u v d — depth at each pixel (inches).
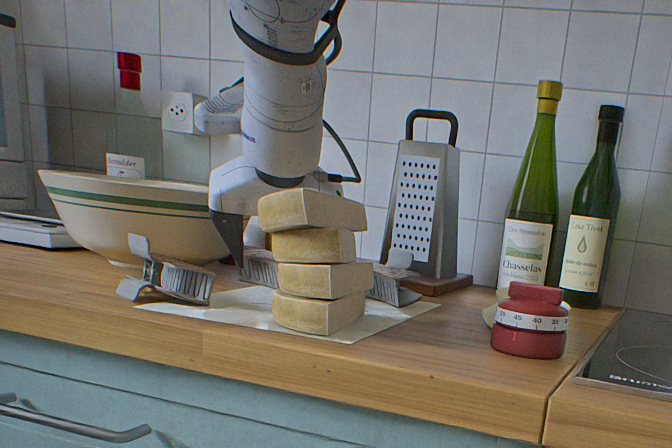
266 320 24.47
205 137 46.37
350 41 41.75
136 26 45.66
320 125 24.89
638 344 28.02
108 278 29.06
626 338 29.11
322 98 23.81
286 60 21.16
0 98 42.15
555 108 36.83
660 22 36.63
